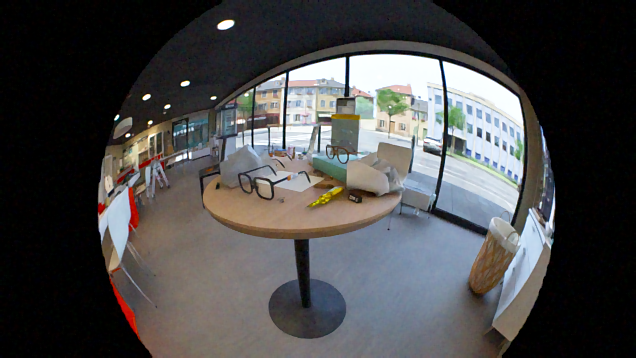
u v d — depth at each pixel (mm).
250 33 1000
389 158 1822
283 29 1119
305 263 697
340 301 931
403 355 537
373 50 1562
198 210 1825
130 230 977
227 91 3923
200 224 1547
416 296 921
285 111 3121
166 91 1408
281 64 2629
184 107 3592
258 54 1846
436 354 460
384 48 1415
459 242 1415
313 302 908
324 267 1209
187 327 500
